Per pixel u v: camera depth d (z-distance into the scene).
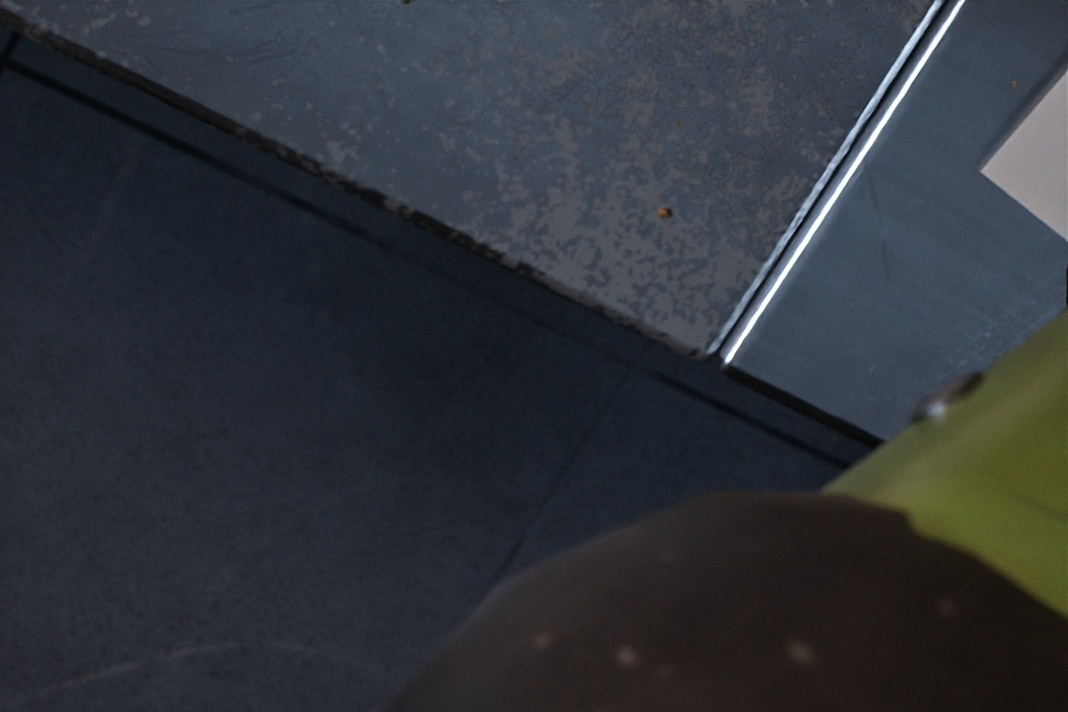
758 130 0.413
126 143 1.320
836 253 0.426
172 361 1.383
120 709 1.482
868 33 0.408
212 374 1.391
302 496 1.436
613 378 1.434
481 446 1.440
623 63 0.404
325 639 1.483
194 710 1.491
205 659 1.476
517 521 1.467
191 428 1.404
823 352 0.435
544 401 1.433
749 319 0.431
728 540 0.051
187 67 0.392
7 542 1.418
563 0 0.397
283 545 1.449
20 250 1.338
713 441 1.465
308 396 1.407
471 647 0.052
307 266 1.370
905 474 0.055
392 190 0.408
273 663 1.485
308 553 1.454
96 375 1.379
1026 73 0.416
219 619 1.465
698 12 0.402
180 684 1.481
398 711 0.053
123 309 1.364
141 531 1.429
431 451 1.436
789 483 1.487
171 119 1.318
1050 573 0.051
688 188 0.416
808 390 0.438
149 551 1.436
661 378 1.440
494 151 0.407
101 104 1.309
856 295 0.431
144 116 1.315
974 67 0.414
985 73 0.415
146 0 0.386
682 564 0.051
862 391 0.440
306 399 1.408
